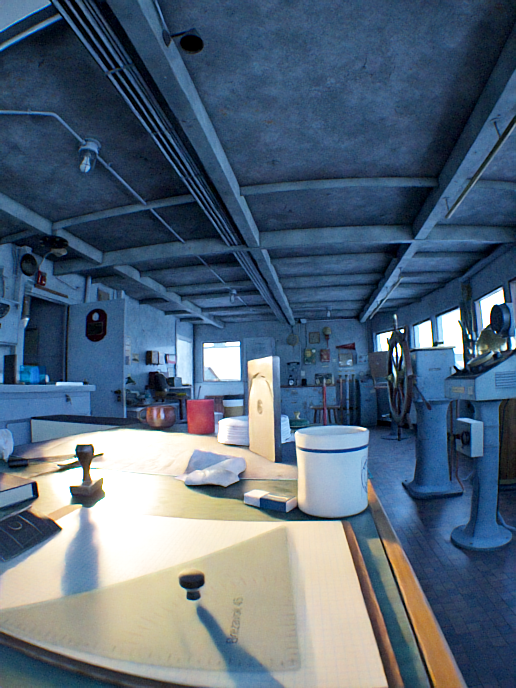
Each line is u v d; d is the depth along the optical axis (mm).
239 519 343
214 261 3864
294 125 1677
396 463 3756
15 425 1754
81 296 3974
